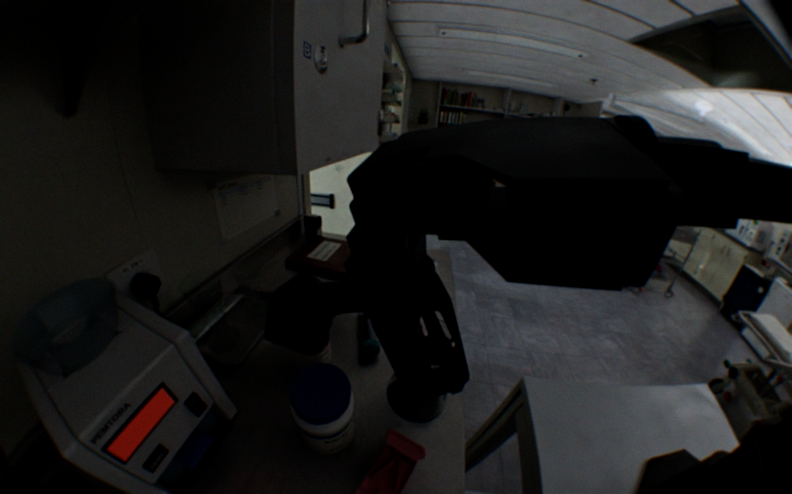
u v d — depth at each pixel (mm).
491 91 3174
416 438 258
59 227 174
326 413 195
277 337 152
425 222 100
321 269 575
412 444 188
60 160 163
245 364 337
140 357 152
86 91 170
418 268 146
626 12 626
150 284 284
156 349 163
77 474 113
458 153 76
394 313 171
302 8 182
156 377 152
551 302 1855
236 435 239
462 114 3230
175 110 246
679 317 1508
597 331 1505
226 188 456
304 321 142
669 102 1379
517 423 287
